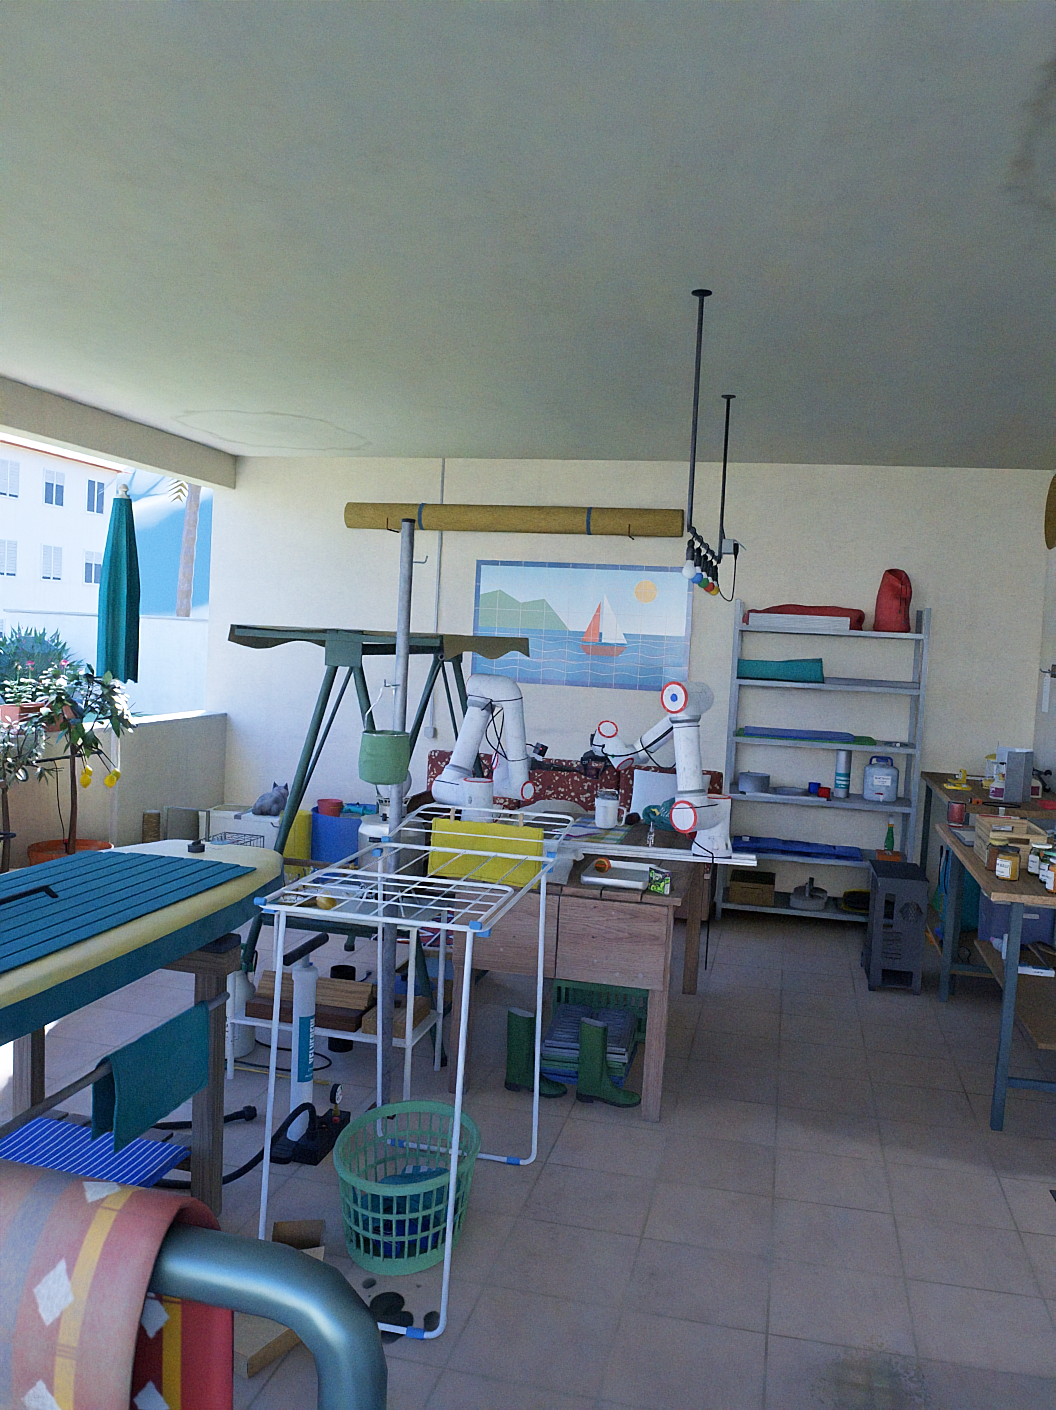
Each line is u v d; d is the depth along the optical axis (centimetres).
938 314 347.3
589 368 445.8
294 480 723.3
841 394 466.1
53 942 224.4
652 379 458.9
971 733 635.2
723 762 668.7
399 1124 347.5
